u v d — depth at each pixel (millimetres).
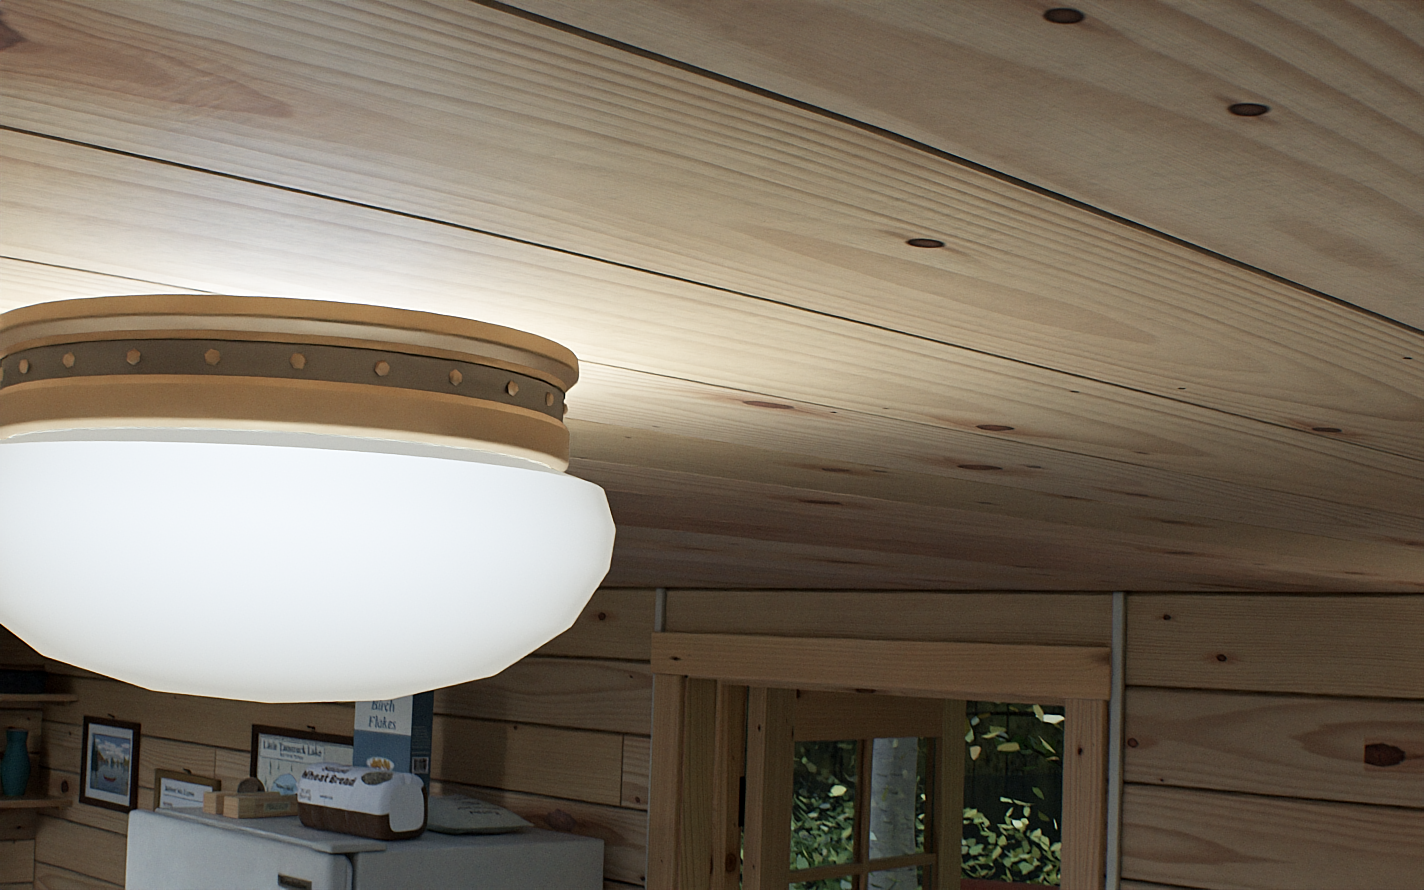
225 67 346
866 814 3839
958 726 4142
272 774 4588
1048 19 299
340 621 582
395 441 600
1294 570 1978
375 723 3905
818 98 350
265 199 454
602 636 3677
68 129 395
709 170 408
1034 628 2879
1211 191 404
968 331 596
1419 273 475
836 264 501
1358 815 2442
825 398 772
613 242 487
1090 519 1375
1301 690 2522
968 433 872
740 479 1168
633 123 373
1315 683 2507
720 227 463
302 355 587
